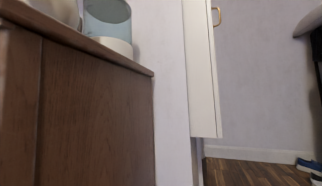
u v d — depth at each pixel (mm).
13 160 136
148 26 598
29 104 152
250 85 1581
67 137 195
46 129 170
